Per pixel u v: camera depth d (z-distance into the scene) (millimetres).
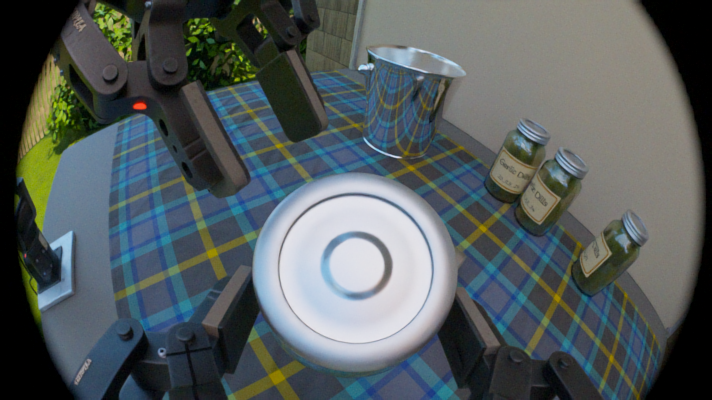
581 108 453
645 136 330
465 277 387
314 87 110
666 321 295
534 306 359
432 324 81
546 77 494
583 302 369
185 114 66
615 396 213
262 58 100
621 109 365
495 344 68
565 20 383
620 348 288
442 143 673
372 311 85
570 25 380
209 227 378
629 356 270
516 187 496
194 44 2239
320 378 259
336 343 77
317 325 81
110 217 342
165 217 372
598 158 458
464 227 465
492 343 68
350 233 96
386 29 815
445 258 91
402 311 85
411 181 534
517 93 575
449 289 87
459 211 493
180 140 65
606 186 458
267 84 105
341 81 889
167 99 61
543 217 437
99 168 417
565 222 532
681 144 232
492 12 520
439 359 291
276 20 87
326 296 86
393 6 746
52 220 285
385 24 808
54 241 261
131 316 247
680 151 240
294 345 75
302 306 84
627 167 396
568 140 510
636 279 415
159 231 351
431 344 305
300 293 85
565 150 404
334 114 692
